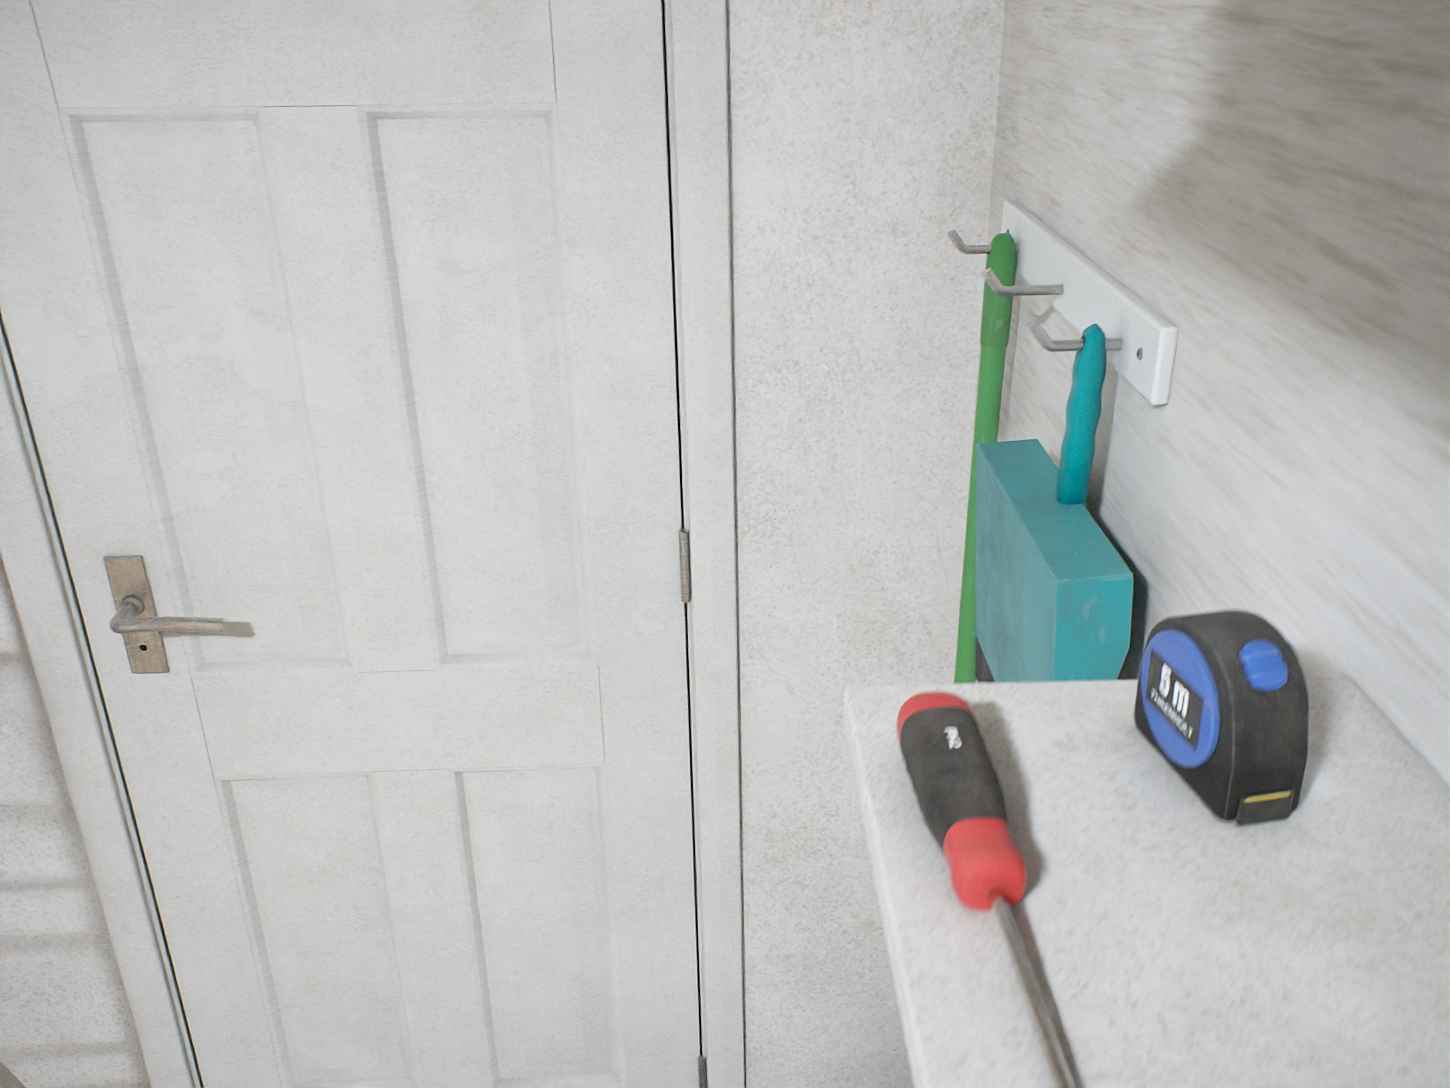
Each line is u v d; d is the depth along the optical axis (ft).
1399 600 1.754
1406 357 1.722
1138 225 2.760
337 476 4.530
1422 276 1.680
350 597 4.735
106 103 3.985
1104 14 2.966
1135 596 2.831
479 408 4.449
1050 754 1.714
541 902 5.383
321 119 4.022
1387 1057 1.251
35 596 4.634
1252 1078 1.228
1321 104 1.942
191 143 4.068
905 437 4.519
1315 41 1.958
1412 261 1.703
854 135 4.077
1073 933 1.406
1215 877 1.488
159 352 4.345
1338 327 1.902
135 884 5.207
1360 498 1.850
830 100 4.031
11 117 3.995
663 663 4.895
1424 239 1.674
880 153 4.103
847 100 4.032
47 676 4.775
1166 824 1.577
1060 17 3.327
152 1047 5.564
